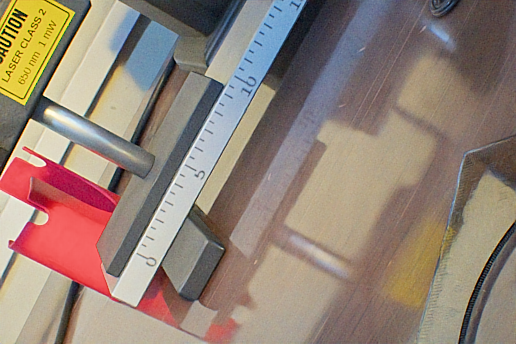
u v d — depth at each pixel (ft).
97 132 1.370
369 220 0.938
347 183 1.028
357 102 1.112
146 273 1.375
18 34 1.254
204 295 1.262
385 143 0.990
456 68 0.921
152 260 1.373
